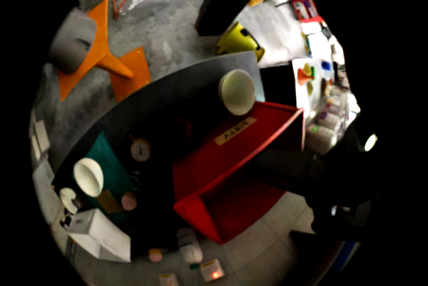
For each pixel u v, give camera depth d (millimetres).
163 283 219
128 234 366
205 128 357
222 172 186
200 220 237
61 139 534
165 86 276
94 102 742
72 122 622
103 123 229
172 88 284
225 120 362
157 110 287
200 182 186
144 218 372
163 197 375
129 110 255
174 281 240
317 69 584
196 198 353
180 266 330
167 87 279
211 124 361
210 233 241
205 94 324
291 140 318
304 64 465
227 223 343
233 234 299
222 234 314
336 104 599
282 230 337
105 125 233
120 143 267
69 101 528
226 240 290
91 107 737
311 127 559
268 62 1385
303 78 448
